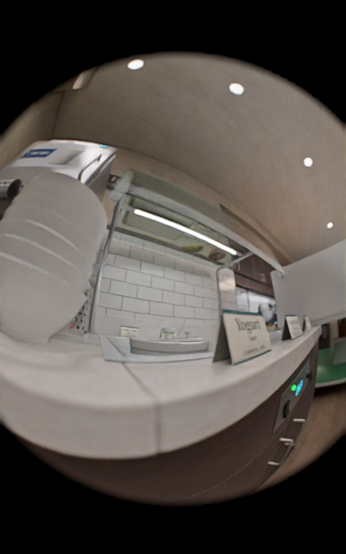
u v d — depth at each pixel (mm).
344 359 642
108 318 629
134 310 733
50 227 83
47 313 83
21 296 60
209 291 1053
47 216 78
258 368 84
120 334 597
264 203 1851
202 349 240
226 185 1676
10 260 50
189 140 1098
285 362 108
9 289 52
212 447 58
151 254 897
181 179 1413
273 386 87
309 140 572
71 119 512
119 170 987
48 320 86
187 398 51
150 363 122
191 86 410
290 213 1896
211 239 742
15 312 58
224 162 1337
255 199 1818
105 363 95
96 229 144
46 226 80
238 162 1297
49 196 77
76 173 307
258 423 90
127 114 712
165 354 214
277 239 2654
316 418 305
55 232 88
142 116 771
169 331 293
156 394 52
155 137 1055
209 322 964
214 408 55
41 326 81
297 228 2196
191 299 947
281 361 103
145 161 1219
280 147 899
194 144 1146
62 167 279
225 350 136
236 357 111
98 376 62
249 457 62
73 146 319
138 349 230
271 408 108
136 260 830
